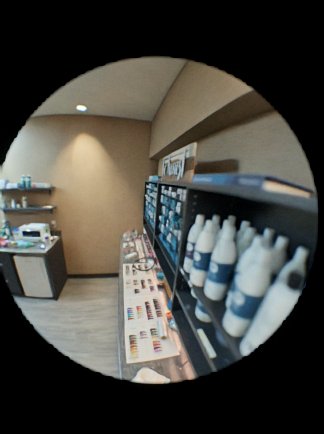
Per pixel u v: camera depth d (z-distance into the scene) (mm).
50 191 2157
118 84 1245
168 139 1333
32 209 1965
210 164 957
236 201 689
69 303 2072
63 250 2455
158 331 947
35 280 1933
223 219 700
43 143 1941
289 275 242
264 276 304
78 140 2055
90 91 1347
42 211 2210
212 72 590
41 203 2174
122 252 2028
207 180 493
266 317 256
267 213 542
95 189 2315
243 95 441
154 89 1326
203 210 661
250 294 316
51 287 2055
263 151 557
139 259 1862
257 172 596
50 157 2025
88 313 1955
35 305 1880
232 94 492
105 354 1423
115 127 2121
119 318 1025
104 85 1251
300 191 346
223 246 456
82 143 2081
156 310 1127
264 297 310
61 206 2263
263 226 560
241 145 679
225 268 456
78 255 2553
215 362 393
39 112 1668
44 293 2021
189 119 887
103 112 1915
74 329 1668
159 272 1644
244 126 647
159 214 1464
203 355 554
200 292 533
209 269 506
